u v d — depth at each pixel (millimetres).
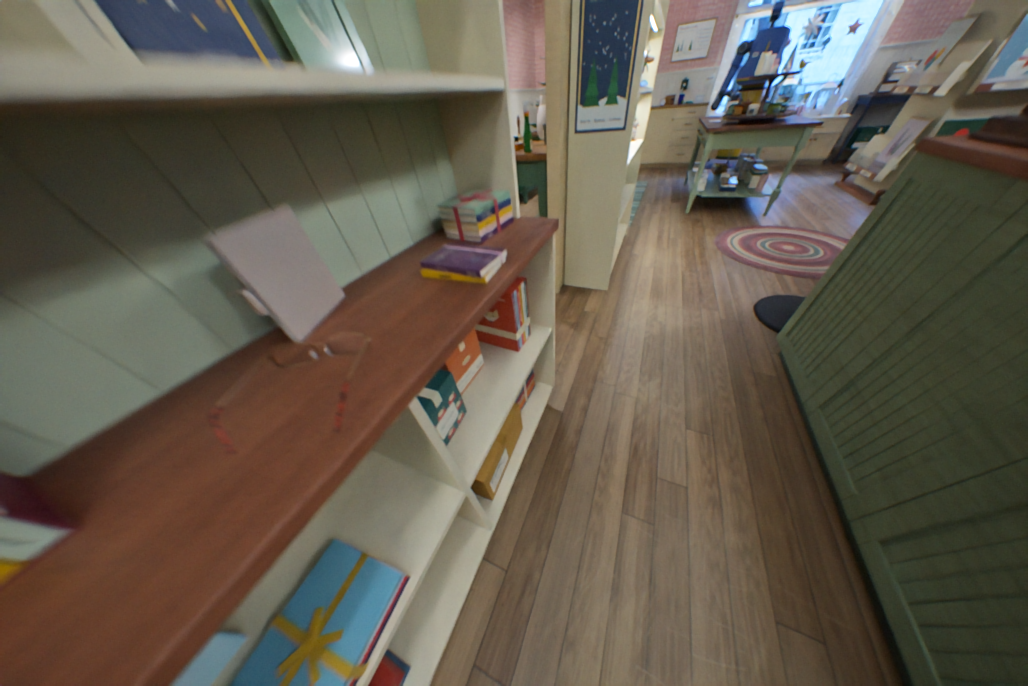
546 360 1157
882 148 1104
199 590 197
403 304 474
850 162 1220
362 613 432
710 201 3381
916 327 745
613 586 808
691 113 4411
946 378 652
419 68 601
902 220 858
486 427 722
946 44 936
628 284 2074
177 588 199
